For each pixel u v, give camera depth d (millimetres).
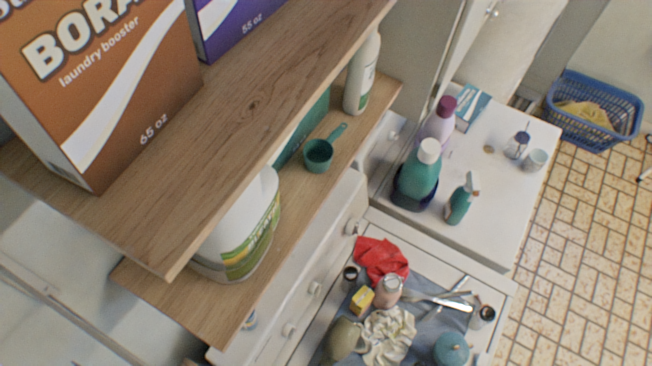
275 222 782
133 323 915
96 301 757
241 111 504
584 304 2346
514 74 1868
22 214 532
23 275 572
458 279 1418
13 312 594
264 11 577
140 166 458
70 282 672
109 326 835
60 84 337
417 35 910
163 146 473
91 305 750
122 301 835
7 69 294
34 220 553
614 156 2890
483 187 1609
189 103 506
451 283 1410
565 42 2190
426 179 1378
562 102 2993
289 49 563
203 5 474
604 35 2683
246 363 1095
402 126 1730
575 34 2136
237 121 496
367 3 621
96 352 836
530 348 2209
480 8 988
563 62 2272
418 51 939
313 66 549
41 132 355
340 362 1264
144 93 430
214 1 486
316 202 844
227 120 496
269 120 500
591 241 2548
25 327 629
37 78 317
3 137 464
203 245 643
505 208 1567
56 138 355
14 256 551
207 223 428
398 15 898
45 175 446
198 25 488
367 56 821
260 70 540
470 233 1507
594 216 2639
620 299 2372
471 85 1781
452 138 1722
